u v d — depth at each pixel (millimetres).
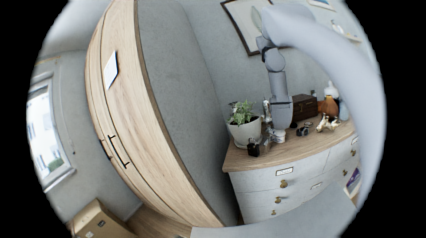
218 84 741
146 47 221
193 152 333
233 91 721
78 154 462
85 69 507
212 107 606
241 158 355
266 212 378
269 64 257
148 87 222
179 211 468
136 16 171
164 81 278
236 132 387
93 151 666
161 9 291
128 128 315
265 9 69
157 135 247
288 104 278
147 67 223
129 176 579
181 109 329
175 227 623
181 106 333
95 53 307
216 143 537
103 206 418
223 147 628
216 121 614
